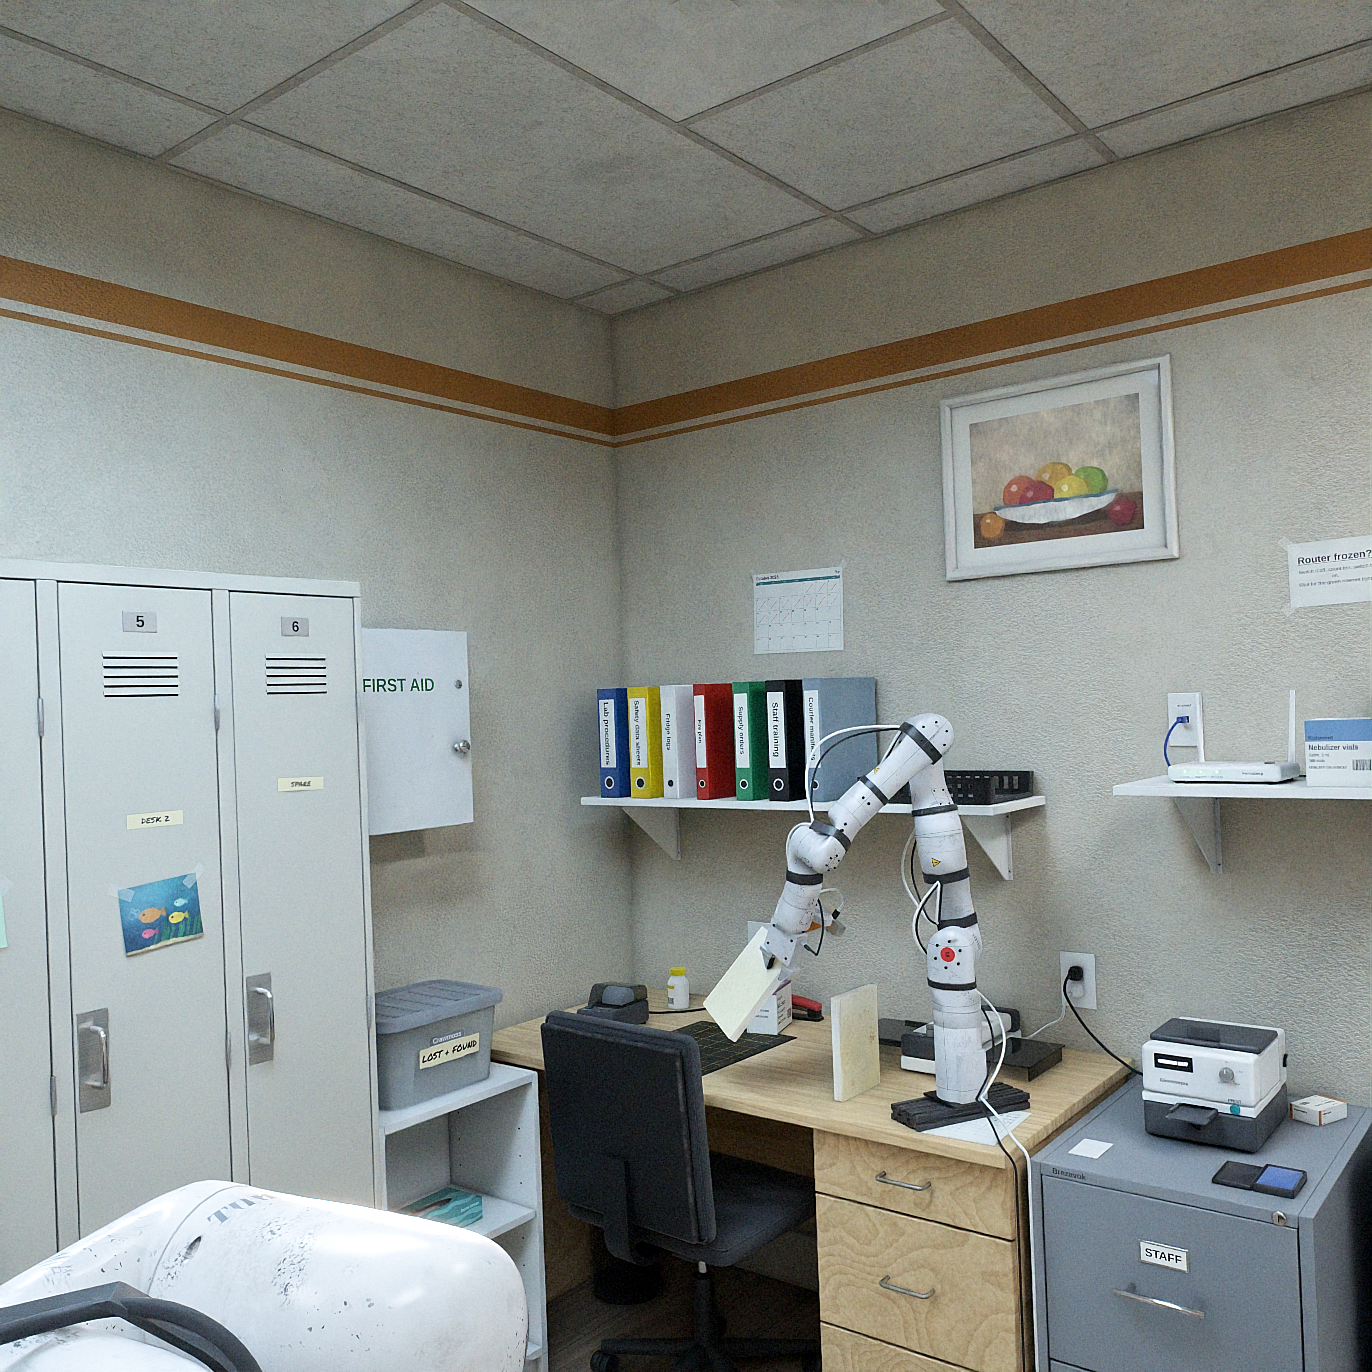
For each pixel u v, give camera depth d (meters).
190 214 2.599
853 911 3.170
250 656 2.247
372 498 2.946
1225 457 2.591
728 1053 2.875
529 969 3.300
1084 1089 2.525
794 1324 3.077
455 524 3.149
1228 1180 2.099
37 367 2.339
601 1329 3.088
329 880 2.364
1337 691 2.467
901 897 3.084
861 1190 2.408
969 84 2.341
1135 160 2.696
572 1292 3.291
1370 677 2.431
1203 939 2.635
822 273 3.195
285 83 2.235
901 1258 2.356
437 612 3.092
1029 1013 2.880
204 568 2.596
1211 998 2.627
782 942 2.463
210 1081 2.156
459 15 2.044
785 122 2.467
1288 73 2.343
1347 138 2.440
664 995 3.489
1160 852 2.688
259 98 2.285
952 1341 2.293
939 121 2.486
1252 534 2.561
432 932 3.044
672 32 2.108
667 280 3.352
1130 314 2.708
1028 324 2.853
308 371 2.816
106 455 2.438
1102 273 2.745
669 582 3.529
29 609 1.943
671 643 3.528
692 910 3.497
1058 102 2.418
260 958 2.242
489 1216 2.821
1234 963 2.597
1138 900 2.719
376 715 2.710
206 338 2.618
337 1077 2.363
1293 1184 2.045
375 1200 2.422
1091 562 2.750
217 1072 2.168
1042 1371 2.227
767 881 3.335
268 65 2.176
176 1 1.974
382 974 2.920
